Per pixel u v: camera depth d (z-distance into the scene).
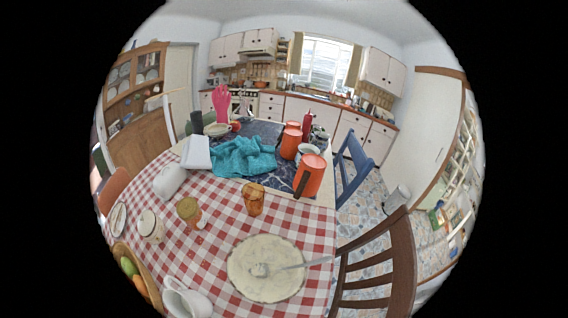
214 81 2.037
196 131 0.591
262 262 0.216
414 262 0.089
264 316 0.106
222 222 0.290
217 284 0.149
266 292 0.151
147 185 0.283
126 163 0.592
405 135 1.312
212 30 1.342
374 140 1.769
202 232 0.248
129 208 0.159
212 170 0.425
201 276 0.150
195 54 1.474
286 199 0.395
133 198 0.201
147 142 0.951
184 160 0.362
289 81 2.142
